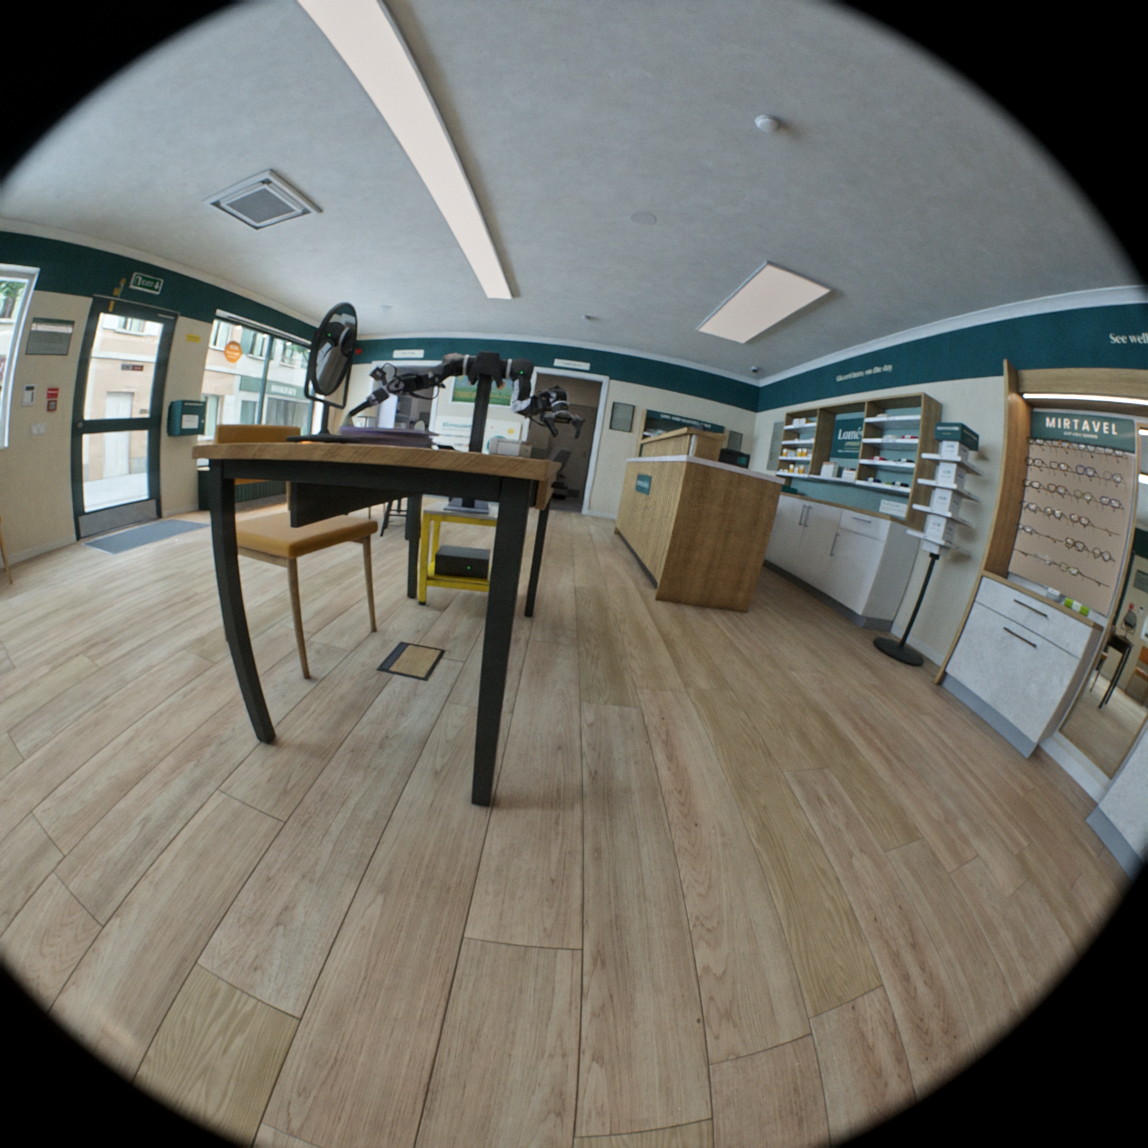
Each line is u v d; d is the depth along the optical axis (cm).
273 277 245.9
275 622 132.7
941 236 61.2
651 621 191.6
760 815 71.8
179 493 276.7
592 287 296.6
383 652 128.8
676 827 70.1
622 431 521.3
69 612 87.0
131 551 168.7
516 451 132.4
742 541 209.5
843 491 295.8
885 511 236.1
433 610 170.2
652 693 126.4
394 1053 16.7
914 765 80.2
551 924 46.0
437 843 60.9
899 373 201.6
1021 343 69.7
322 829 56.8
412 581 175.8
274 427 110.1
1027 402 78.2
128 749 51.9
